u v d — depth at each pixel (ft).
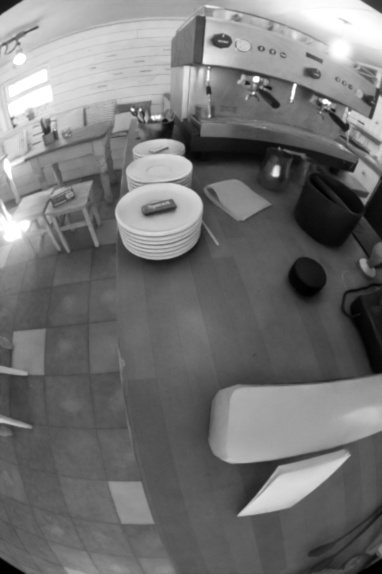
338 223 1.282
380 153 4.498
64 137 4.375
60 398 3.275
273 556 0.321
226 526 0.509
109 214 6.095
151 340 1.041
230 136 1.729
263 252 1.393
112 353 3.907
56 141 4.342
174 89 2.033
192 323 1.102
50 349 3.797
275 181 1.753
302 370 0.972
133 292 1.183
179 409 0.866
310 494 0.572
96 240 5.157
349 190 1.406
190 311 1.138
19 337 3.830
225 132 1.686
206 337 1.064
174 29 3.561
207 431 0.812
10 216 6.260
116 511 2.097
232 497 0.615
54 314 4.242
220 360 1.002
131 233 1.108
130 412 0.841
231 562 0.330
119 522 1.933
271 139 1.779
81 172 7.337
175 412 0.857
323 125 2.068
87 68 4.348
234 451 0.481
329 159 2.019
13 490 1.689
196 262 1.315
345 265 1.393
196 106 1.722
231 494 0.625
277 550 0.351
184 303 1.162
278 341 1.061
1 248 5.307
